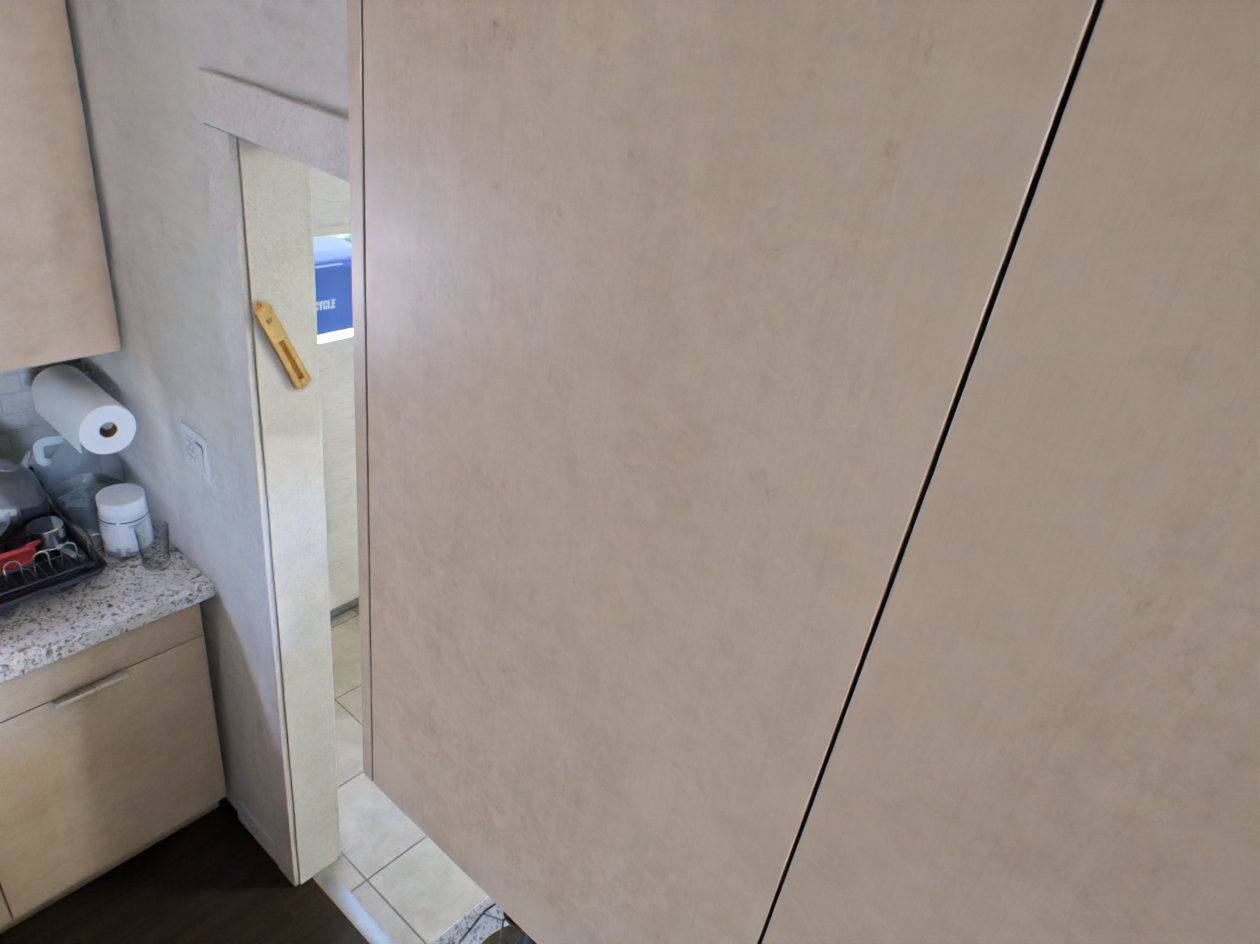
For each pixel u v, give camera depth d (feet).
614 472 2.110
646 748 2.362
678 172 1.728
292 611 6.556
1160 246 1.242
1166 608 1.388
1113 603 1.439
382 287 2.491
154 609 6.757
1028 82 1.285
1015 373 1.428
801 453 1.746
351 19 2.220
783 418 1.748
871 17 1.400
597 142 1.835
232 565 6.735
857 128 1.471
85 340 6.490
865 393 1.614
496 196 2.079
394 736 3.345
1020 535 1.506
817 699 1.917
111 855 7.573
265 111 4.430
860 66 1.436
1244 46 1.114
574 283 2.003
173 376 6.349
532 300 2.110
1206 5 1.126
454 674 2.904
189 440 6.464
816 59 1.479
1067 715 1.552
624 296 1.918
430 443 2.577
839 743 1.915
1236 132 1.147
